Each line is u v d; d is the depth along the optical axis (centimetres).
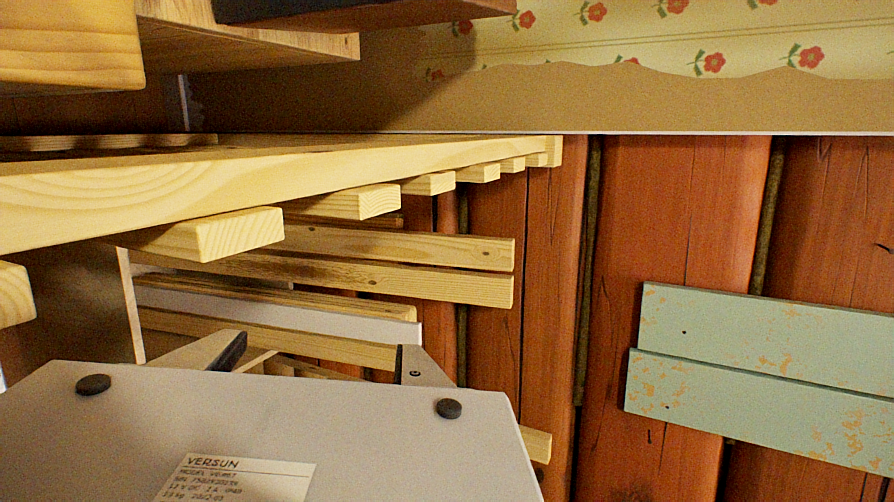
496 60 66.1
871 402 56.8
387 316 76.5
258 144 88.9
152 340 90.1
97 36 26.5
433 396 11.2
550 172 70.2
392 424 9.9
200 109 95.8
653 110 58.6
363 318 76.3
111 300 63.3
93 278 64.2
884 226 54.0
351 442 9.2
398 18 50.3
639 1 56.7
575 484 86.3
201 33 49.4
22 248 13.0
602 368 73.4
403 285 75.0
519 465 9.2
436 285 73.1
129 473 7.8
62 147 70.0
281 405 10.1
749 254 61.5
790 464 63.9
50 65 24.7
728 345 62.7
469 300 71.9
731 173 59.7
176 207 16.9
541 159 58.5
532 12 62.5
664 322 65.8
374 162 27.9
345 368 98.8
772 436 62.6
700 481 70.2
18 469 7.6
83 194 14.2
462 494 8.3
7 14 22.9
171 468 8.0
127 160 17.9
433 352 87.3
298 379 11.1
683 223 63.5
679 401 67.2
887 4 47.0
